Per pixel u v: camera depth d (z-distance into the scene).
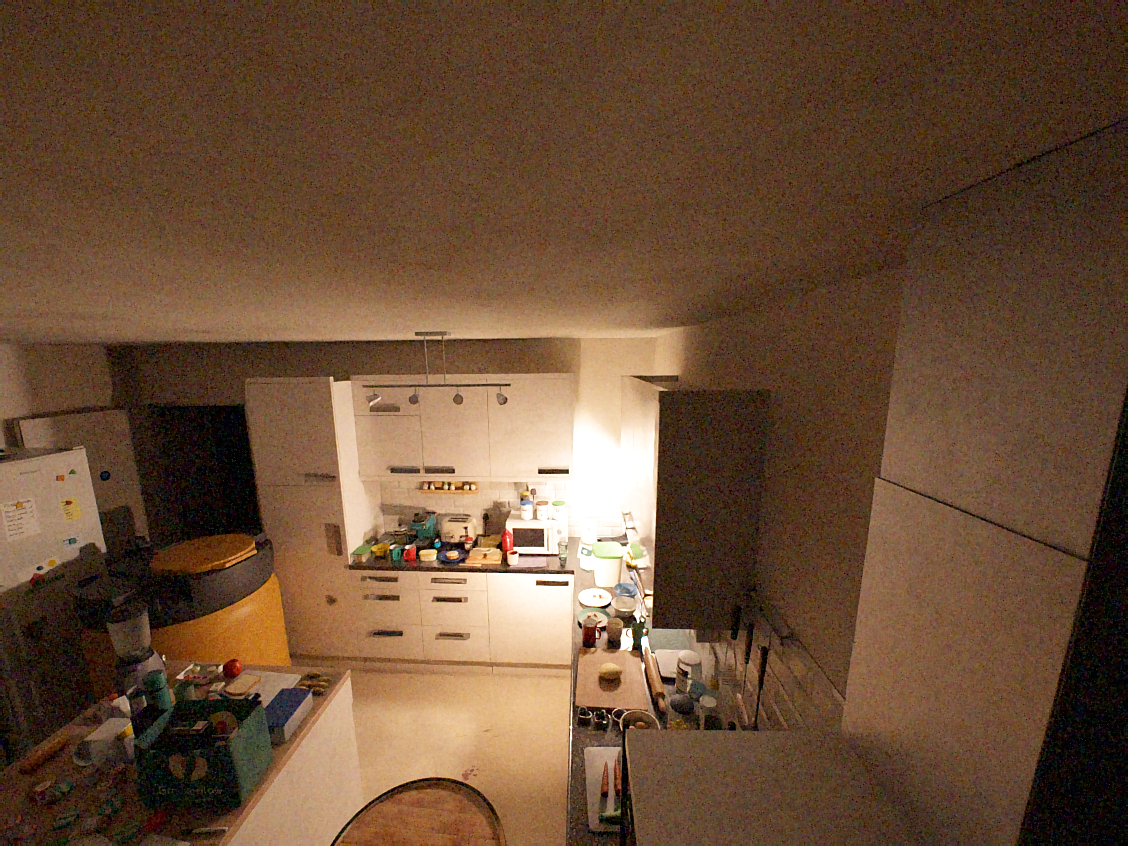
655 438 1.378
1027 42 0.211
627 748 0.790
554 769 2.521
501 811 2.283
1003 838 0.355
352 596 3.190
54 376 3.043
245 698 1.576
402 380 3.135
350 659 3.355
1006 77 0.239
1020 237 0.348
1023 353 0.347
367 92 0.252
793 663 1.114
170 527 3.816
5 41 0.201
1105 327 0.290
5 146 0.299
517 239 0.571
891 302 0.772
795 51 0.221
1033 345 0.339
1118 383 0.283
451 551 3.244
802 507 1.090
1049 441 0.327
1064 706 0.319
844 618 0.911
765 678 1.283
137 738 1.383
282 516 3.107
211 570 2.410
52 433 2.934
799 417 1.105
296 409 2.953
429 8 0.191
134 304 1.107
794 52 0.221
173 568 2.339
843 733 0.582
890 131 0.300
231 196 0.405
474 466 3.219
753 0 0.188
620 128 0.296
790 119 0.285
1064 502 0.316
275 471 3.046
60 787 1.453
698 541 1.380
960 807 0.397
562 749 2.652
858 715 0.551
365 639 3.250
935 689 0.430
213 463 4.406
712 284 0.936
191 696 1.888
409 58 0.224
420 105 0.266
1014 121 0.285
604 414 3.409
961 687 0.400
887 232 0.547
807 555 1.064
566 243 0.593
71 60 0.216
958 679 0.403
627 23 0.202
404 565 3.115
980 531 0.382
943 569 0.422
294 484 3.055
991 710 0.369
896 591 0.486
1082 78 0.238
